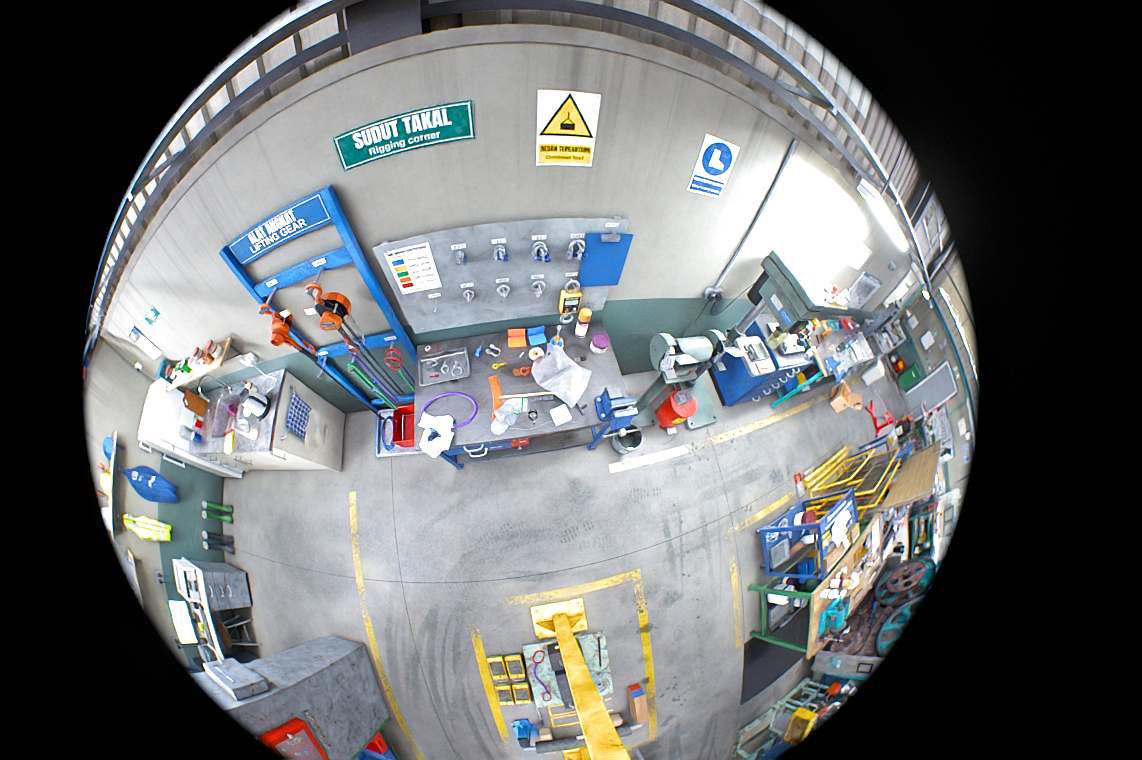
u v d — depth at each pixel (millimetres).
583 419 1408
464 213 920
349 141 520
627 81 471
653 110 565
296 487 1924
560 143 704
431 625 1505
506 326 1617
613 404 1262
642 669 1290
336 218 727
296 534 1715
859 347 1704
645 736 830
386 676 1187
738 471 2061
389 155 623
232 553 1396
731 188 833
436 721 982
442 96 486
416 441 1341
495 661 1330
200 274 591
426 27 293
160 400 813
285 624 1216
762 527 1786
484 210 925
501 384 1493
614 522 1924
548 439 2025
